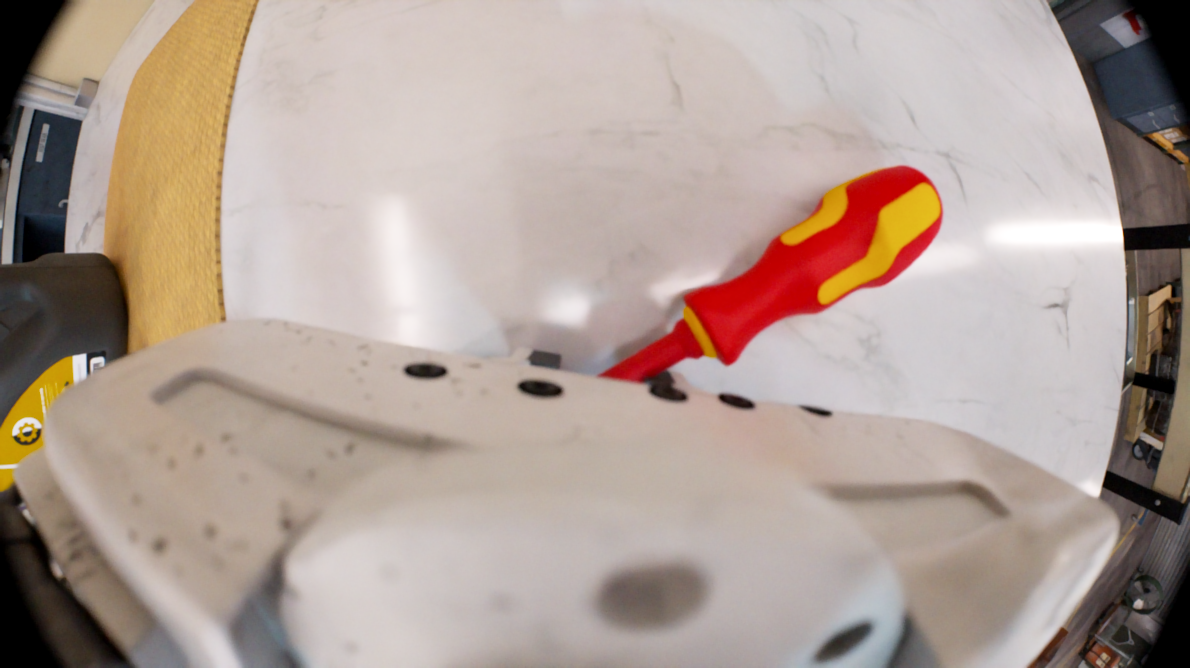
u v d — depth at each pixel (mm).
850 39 113
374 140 131
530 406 58
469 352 139
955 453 58
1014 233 116
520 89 126
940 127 114
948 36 104
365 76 128
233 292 144
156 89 128
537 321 136
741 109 122
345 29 124
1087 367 117
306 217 137
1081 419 121
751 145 124
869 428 69
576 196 130
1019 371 124
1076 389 120
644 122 125
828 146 121
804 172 124
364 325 140
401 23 124
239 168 136
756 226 127
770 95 121
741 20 117
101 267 123
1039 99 99
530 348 137
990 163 113
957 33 102
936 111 113
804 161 123
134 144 135
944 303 125
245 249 141
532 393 63
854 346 130
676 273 131
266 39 125
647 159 127
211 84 126
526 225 132
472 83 126
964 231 120
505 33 123
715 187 127
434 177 132
